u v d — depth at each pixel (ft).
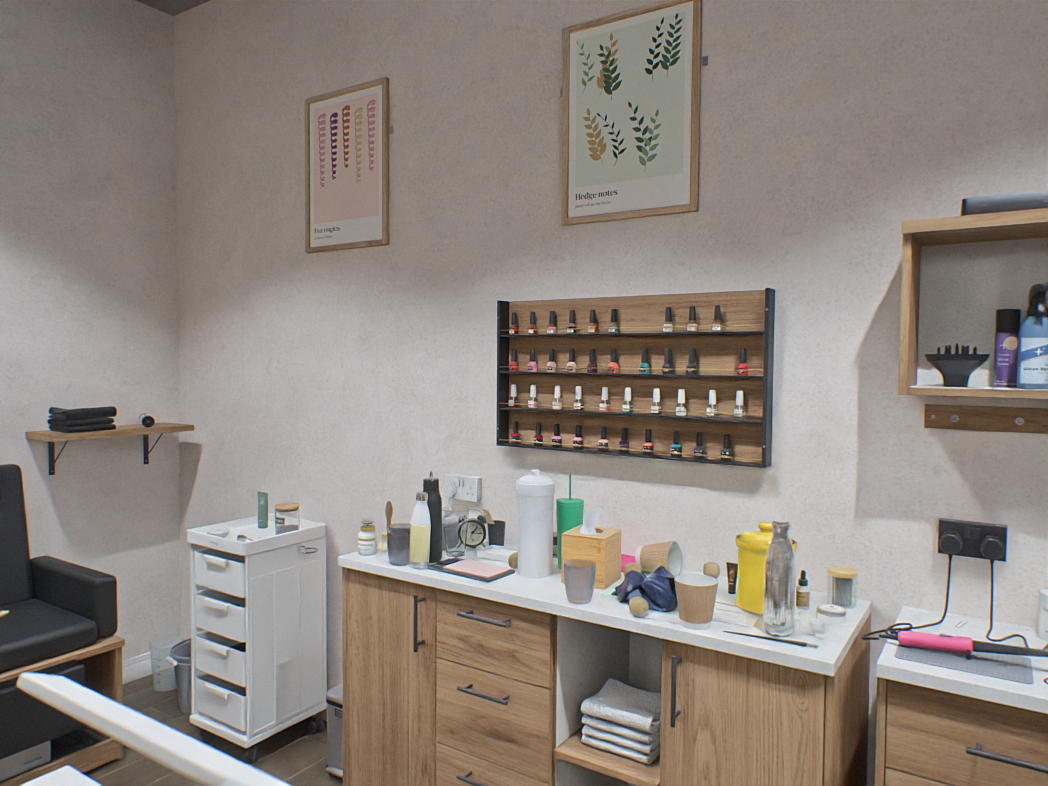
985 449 6.035
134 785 8.786
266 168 10.804
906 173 6.285
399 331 9.485
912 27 6.227
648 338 7.599
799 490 6.845
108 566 11.324
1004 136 5.899
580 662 6.920
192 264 11.864
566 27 7.944
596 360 7.934
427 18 9.075
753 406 7.035
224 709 9.348
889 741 5.199
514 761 6.760
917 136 6.232
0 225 9.992
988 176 5.966
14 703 8.181
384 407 9.670
